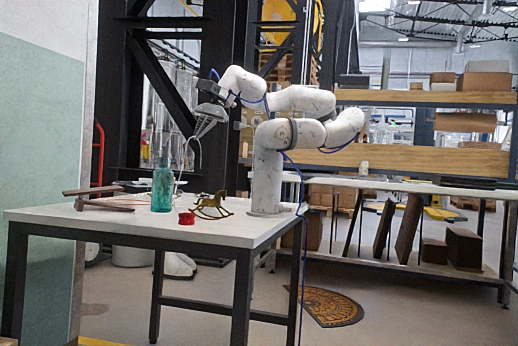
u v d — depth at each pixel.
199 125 1.342
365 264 3.012
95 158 3.573
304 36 6.922
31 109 1.327
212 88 1.287
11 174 1.274
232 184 3.613
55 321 1.509
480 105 2.915
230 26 3.258
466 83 2.970
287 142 1.236
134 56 3.497
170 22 3.394
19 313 1.153
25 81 1.298
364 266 3.123
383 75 3.111
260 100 1.387
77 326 1.624
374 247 3.433
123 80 3.510
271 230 1.121
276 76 8.371
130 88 3.835
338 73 14.294
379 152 3.107
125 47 3.728
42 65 1.358
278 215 1.303
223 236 0.971
